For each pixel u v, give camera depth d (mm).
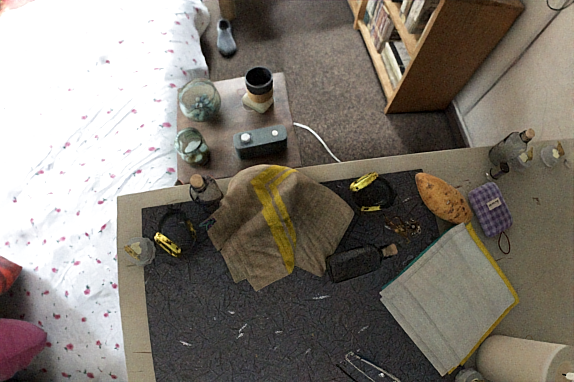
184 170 812
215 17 1613
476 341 372
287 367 374
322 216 427
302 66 1496
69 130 886
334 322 393
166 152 932
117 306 765
